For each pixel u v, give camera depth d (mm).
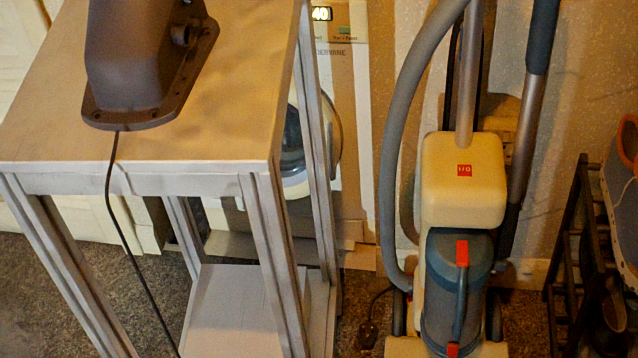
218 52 767
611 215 1058
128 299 1639
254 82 725
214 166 663
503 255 1217
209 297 1312
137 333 1573
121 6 680
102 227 1695
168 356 1524
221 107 706
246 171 662
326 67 1267
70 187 719
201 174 677
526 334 1439
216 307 1296
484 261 1052
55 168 696
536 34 863
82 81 769
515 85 1130
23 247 1791
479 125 1174
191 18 749
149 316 1600
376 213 1446
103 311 954
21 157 701
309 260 1643
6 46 1312
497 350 1334
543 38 860
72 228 1730
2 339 1606
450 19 806
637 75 1060
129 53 677
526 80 930
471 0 793
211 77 740
